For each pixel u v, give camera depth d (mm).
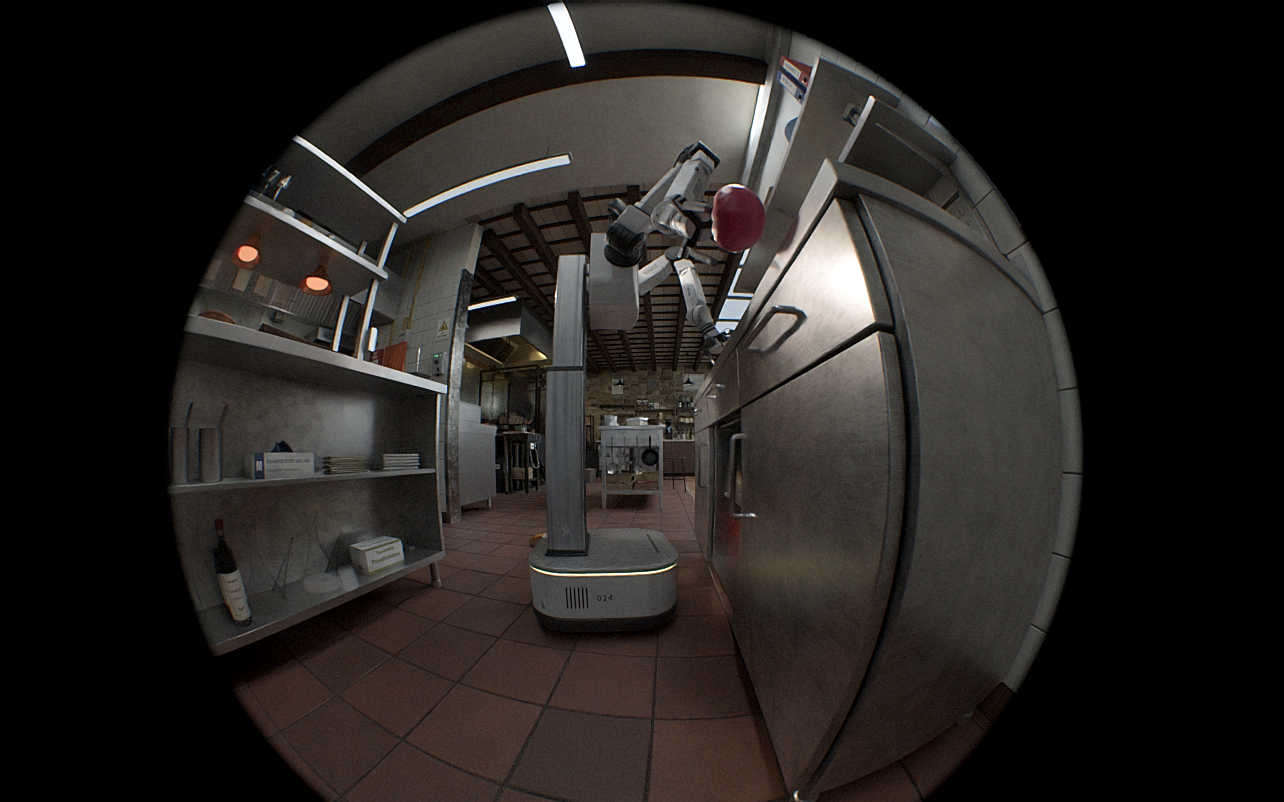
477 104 851
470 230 2328
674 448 7537
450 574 1298
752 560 579
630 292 962
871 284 189
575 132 1412
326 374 664
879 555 195
